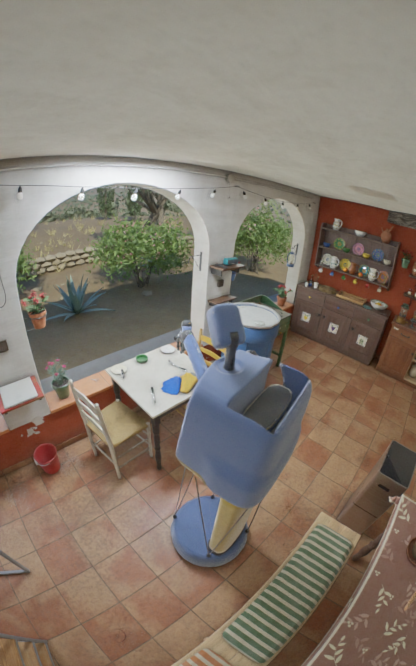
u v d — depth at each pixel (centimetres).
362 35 18.5
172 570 139.0
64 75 36.8
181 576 135.5
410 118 40.0
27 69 29.4
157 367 228.0
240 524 124.2
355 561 137.3
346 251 378.8
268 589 97.4
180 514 164.9
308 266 450.2
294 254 410.1
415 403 302.8
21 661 39.4
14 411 174.9
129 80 45.3
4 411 142.8
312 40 24.1
